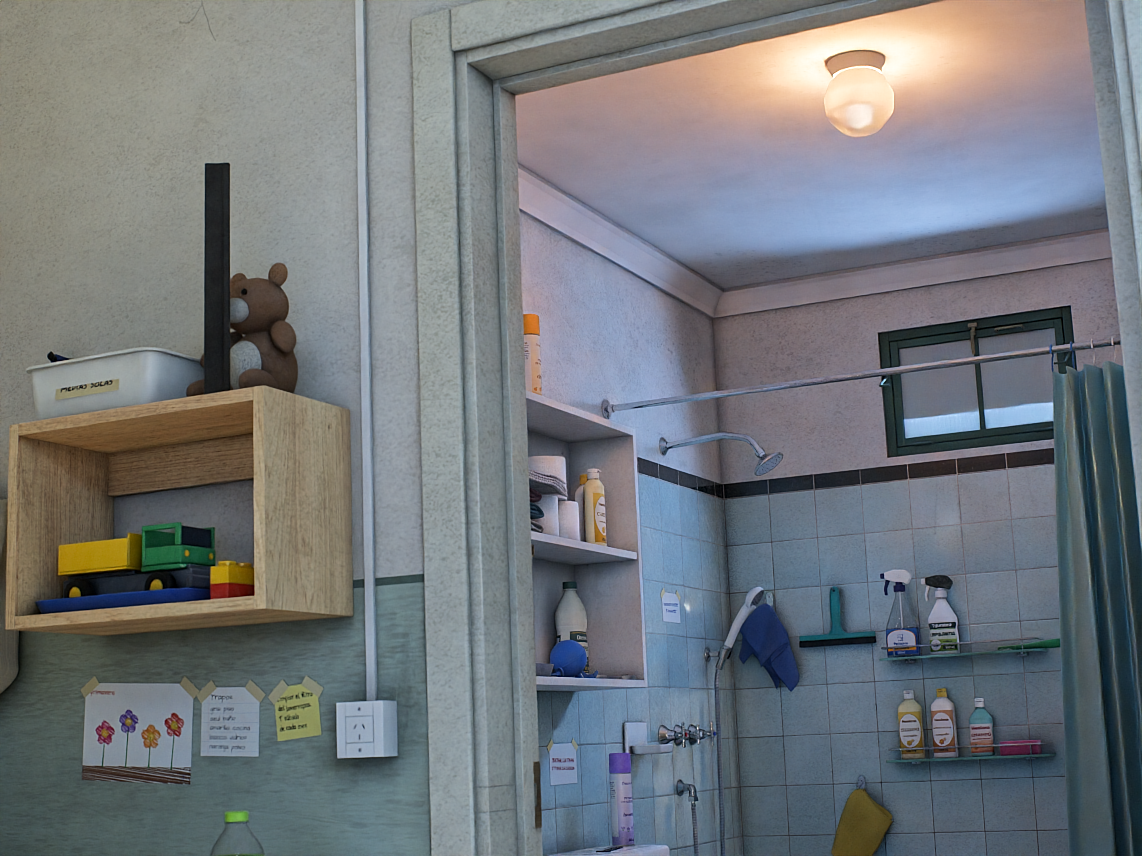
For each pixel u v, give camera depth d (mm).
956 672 5041
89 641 2610
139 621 2351
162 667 2540
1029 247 5079
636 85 3750
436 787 2285
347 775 2368
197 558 2400
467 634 2302
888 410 5268
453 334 2380
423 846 2298
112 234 2714
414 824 2309
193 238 2637
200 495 2556
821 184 4478
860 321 5339
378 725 2314
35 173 2811
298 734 2414
